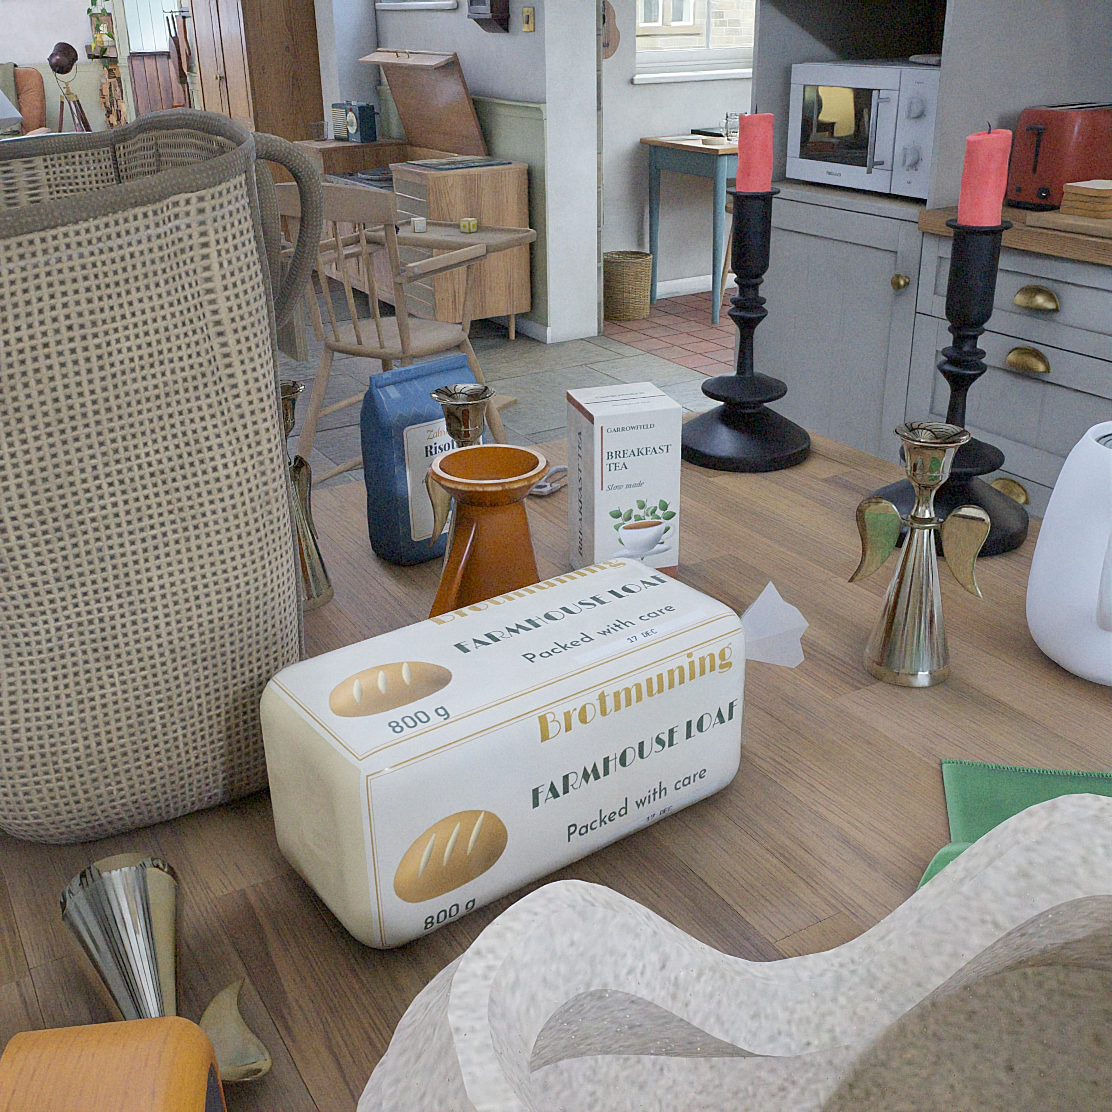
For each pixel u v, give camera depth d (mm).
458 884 567
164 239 547
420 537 958
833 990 401
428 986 347
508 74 5010
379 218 2758
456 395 851
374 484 951
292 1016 538
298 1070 510
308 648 846
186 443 578
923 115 2565
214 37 6496
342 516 1063
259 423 599
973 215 905
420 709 549
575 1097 394
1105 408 2261
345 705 554
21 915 601
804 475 1132
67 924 539
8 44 9296
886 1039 430
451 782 544
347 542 1012
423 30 5575
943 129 2464
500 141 5164
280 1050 520
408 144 5883
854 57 3014
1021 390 2416
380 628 871
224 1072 487
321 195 715
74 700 590
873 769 700
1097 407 2275
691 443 1166
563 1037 371
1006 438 2468
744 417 1162
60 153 875
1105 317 2219
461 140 5365
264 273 594
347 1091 500
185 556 592
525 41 4842
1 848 650
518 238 3108
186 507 586
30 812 606
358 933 558
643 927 368
